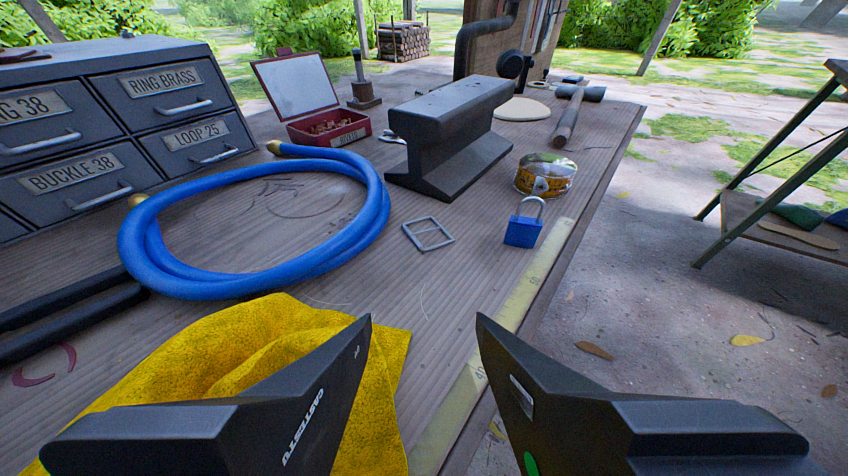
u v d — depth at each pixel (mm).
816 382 941
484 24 590
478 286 233
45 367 186
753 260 1345
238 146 396
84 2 3942
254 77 3971
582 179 356
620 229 1517
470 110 291
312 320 199
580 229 286
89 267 252
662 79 3709
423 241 274
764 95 3204
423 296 226
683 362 992
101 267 251
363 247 253
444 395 172
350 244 238
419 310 217
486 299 224
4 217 262
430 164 318
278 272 207
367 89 536
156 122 317
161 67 301
